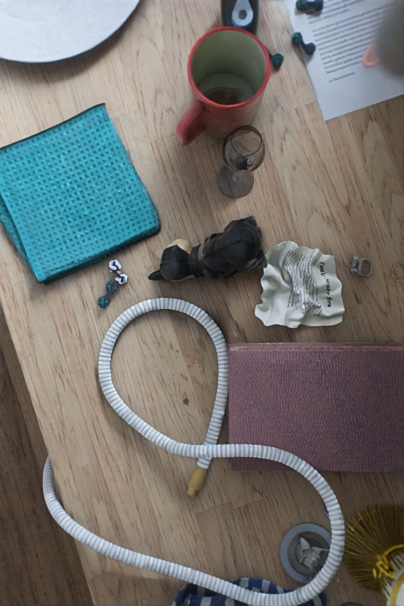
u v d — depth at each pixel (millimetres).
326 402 643
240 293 680
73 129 679
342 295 680
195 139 690
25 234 673
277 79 694
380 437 641
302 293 664
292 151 689
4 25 684
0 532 1558
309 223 685
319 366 645
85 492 668
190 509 667
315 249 673
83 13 687
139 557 642
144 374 675
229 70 680
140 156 688
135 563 640
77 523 666
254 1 661
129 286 680
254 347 649
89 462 669
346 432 642
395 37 89
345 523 667
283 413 642
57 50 675
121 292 680
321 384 644
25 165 678
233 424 642
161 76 693
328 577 605
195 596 651
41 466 1567
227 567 664
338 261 682
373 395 644
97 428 671
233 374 645
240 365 645
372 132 690
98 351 676
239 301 680
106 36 674
